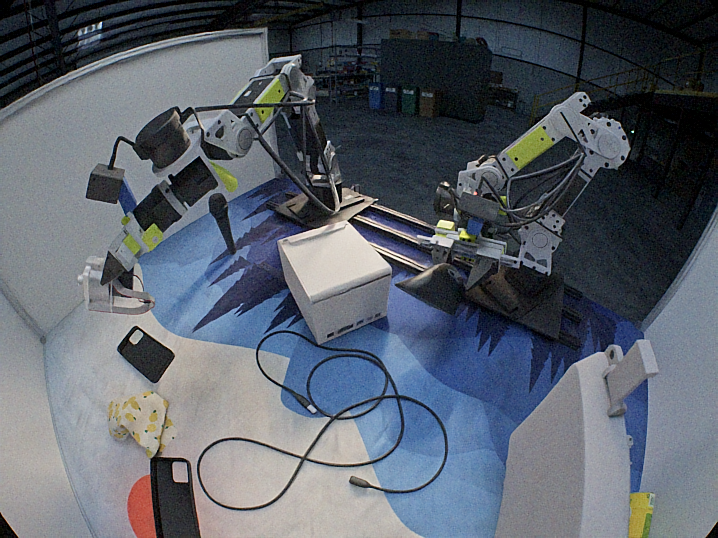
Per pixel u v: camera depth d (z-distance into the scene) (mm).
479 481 293
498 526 171
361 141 3834
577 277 1668
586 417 113
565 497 93
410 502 279
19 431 129
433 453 336
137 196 603
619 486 66
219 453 319
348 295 438
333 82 9747
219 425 355
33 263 345
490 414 376
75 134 356
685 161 4350
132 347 438
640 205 3044
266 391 412
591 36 5210
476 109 5349
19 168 238
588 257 1856
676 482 113
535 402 380
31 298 350
